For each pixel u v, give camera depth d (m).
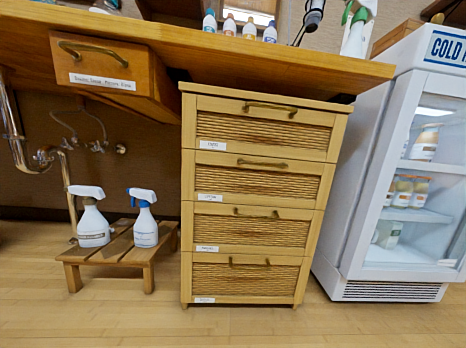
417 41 0.324
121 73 0.293
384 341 0.430
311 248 0.415
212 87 0.300
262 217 0.339
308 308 0.503
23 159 0.506
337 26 0.731
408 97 0.340
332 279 0.513
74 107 0.737
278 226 0.398
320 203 0.383
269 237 0.404
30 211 0.836
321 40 0.741
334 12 0.717
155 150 0.811
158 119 0.615
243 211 0.374
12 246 0.642
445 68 0.334
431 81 0.335
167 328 0.408
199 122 0.323
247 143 0.341
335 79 0.342
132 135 0.785
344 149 0.508
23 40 0.316
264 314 0.470
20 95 0.710
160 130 0.789
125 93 0.302
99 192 0.464
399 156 0.373
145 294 0.494
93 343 0.363
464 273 0.486
